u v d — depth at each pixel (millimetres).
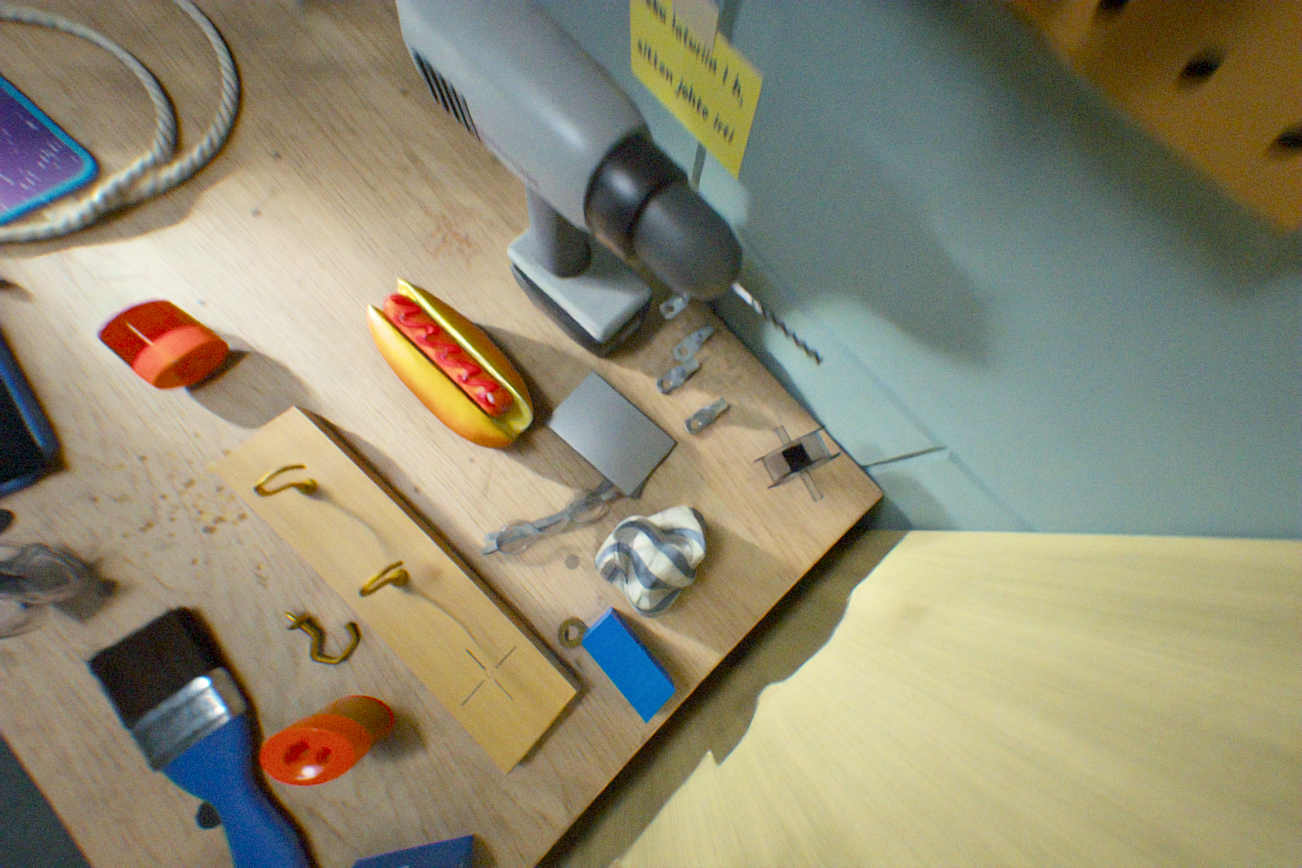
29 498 353
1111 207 168
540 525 373
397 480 374
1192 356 180
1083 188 170
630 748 349
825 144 233
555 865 406
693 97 281
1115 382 205
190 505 359
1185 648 186
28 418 355
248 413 376
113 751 326
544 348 409
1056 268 192
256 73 438
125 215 401
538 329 412
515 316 413
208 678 325
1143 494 231
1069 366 214
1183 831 148
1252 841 139
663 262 228
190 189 410
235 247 403
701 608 374
